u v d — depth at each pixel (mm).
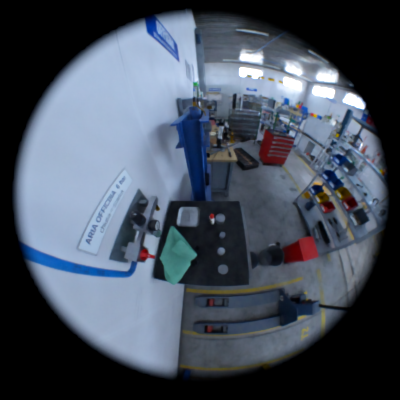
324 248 977
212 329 688
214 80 6787
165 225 686
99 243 216
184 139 505
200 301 927
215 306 879
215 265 506
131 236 367
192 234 635
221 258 528
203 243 594
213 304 904
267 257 1246
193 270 496
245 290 1011
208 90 5668
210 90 5656
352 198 612
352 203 610
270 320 625
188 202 798
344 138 2621
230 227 644
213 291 1055
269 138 2065
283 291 827
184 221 684
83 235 170
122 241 313
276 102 7388
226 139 1769
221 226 654
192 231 648
